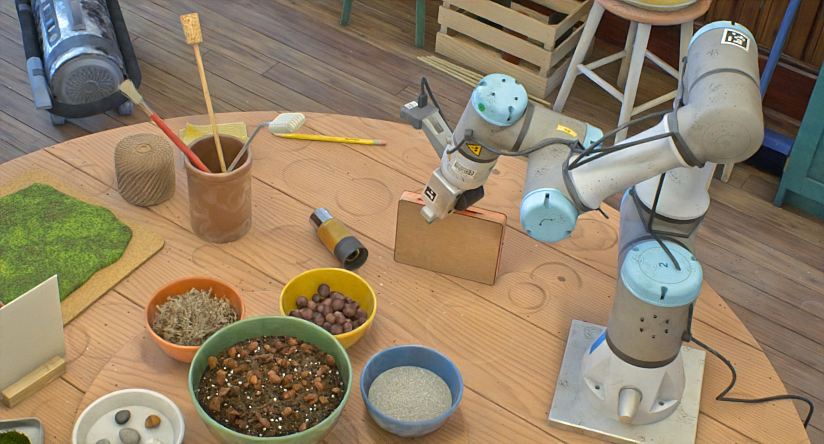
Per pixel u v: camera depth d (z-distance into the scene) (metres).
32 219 1.629
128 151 1.656
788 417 1.483
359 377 1.436
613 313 1.395
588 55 3.649
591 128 1.408
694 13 3.039
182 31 3.607
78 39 3.082
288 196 1.723
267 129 1.834
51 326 1.407
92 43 3.078
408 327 1.549
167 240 1.637
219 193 1.575
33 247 1.588
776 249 3.068
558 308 1.594
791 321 2.878
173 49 3.533
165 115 3.298
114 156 1.652
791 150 3.217
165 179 1.672
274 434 1.268
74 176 1.721
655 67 3.627
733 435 1.455
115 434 1.343
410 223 1.584
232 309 1.448
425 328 1.550
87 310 1.531
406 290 1.598
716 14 3.437
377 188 1.749
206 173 1.553
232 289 1.444
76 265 1.570
